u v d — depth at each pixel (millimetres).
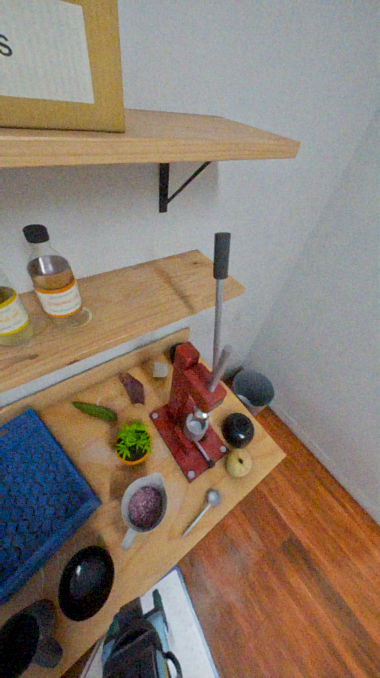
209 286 635
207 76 461
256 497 1494
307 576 1279
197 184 608
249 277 1092
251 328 1572
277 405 1834
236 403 921
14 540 588
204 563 1263
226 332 1372
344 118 755
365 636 1161
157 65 407
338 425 1450
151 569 590
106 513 651
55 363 425
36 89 216
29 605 491
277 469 1619
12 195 412
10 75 203
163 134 300
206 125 400
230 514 1419
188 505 686
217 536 1344
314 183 895
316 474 1628
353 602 1235
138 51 382
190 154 311
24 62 202
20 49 197
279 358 1642
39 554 525
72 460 725
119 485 697
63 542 596
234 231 815
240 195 719
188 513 674
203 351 1364
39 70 210
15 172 394
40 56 205
